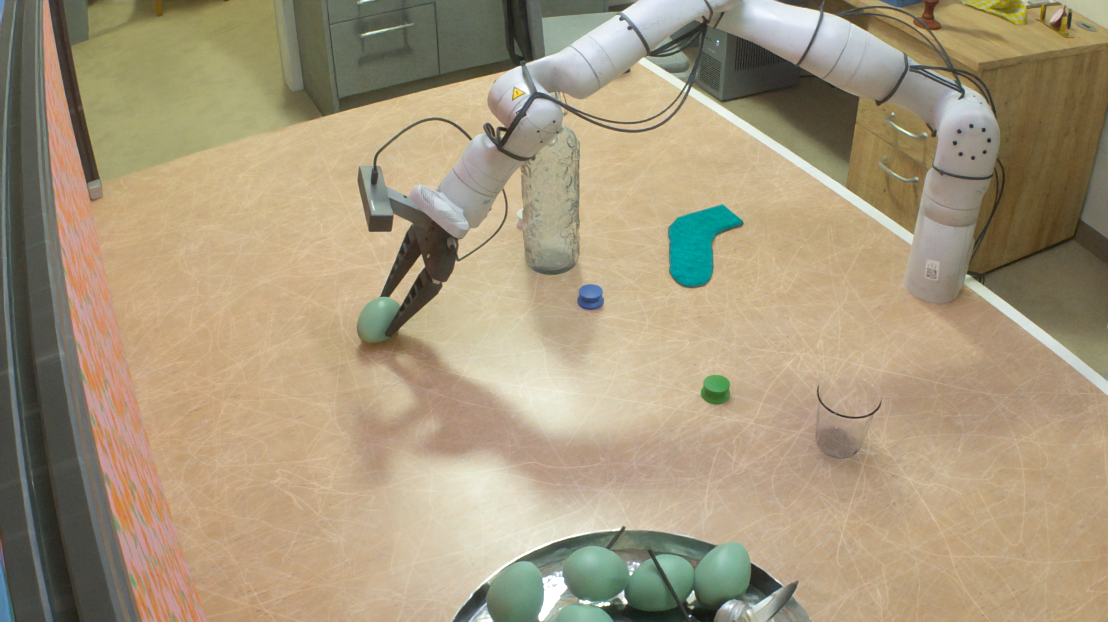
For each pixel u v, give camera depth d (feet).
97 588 0.667
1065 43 7.803
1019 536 3.645
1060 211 9.147
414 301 4.354
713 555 3.376
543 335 4.669
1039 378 4.397
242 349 4.590
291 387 4.378
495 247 5.252
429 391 4.362
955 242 4.627
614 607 3.441
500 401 4.311
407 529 3.739
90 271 3.556
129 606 0.730
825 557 3.614
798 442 4.101
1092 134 8.712
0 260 1.020
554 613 3.374
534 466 4.006
